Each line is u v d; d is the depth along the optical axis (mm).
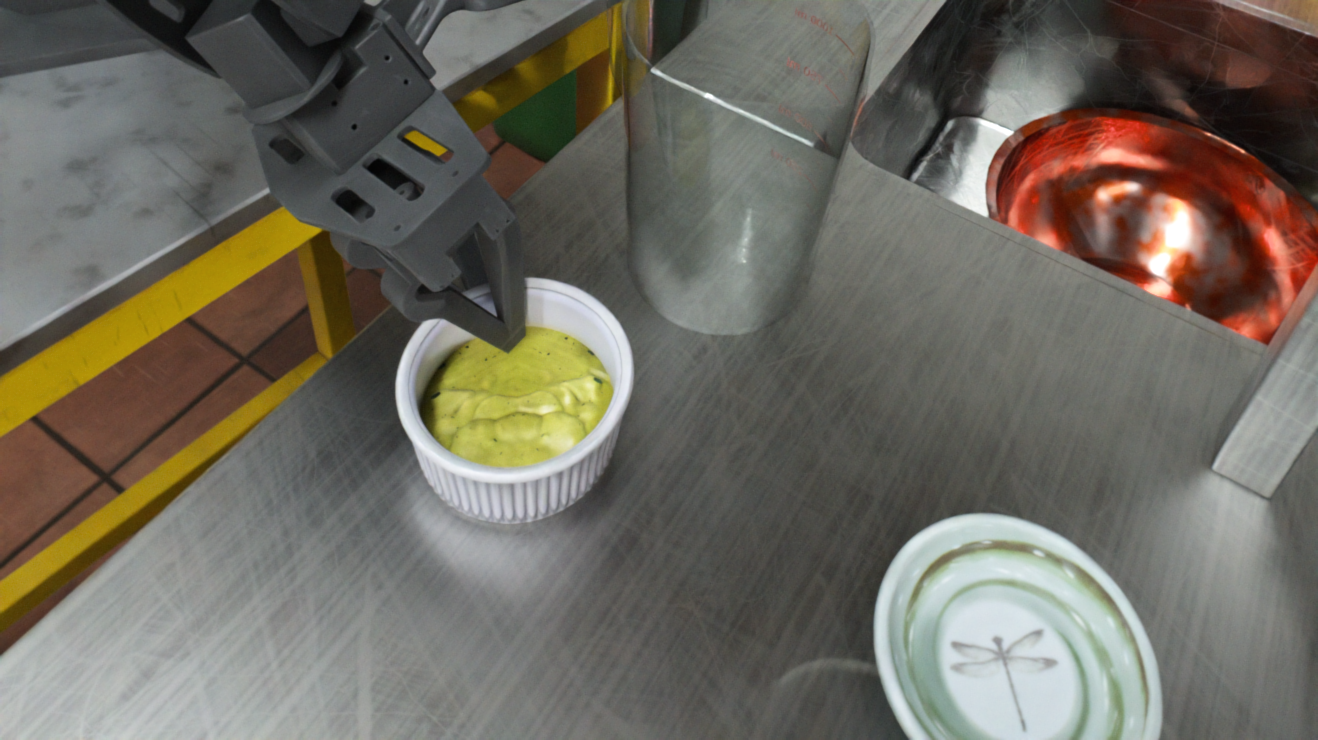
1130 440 462
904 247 540
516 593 389
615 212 543
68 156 511
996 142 886
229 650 367
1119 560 418
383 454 428
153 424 1387
